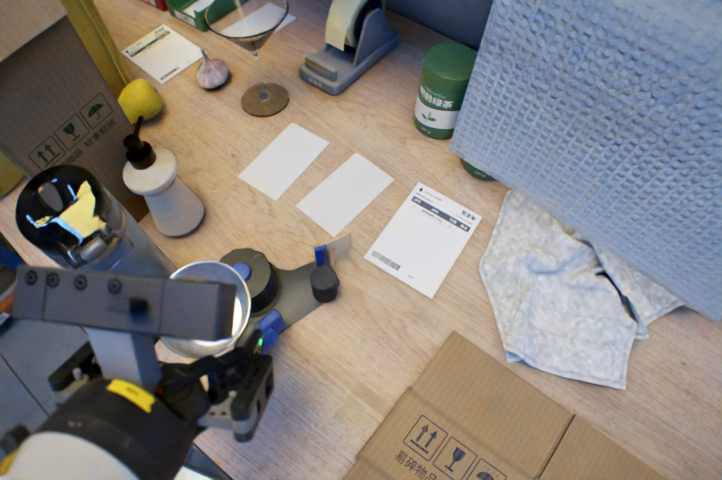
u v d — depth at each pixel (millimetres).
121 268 390
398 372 519
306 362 525
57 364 1347
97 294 211
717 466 460
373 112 696
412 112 696
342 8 638
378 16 669
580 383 509
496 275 558
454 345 524
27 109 377
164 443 208
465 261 582
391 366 522
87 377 268
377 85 723
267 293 525
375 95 713
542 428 479
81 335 1392
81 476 164
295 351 531
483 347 531
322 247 529
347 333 540
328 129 680
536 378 513
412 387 509
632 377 510
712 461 463
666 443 474
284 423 493
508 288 554
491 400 495
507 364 521
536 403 492
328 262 564
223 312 212
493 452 470
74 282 213
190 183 638
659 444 473
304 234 600
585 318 529
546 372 514
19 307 214
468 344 525
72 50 384
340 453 479
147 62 758
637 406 494
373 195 626
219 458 475
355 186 633
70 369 262
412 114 694
